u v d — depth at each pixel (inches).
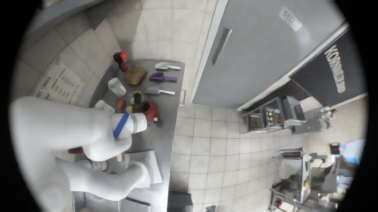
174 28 18.12
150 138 17.95
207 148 51.19
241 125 59.60
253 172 45.73
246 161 49.15
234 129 57.81
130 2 9.95
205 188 40.60
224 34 18.12
